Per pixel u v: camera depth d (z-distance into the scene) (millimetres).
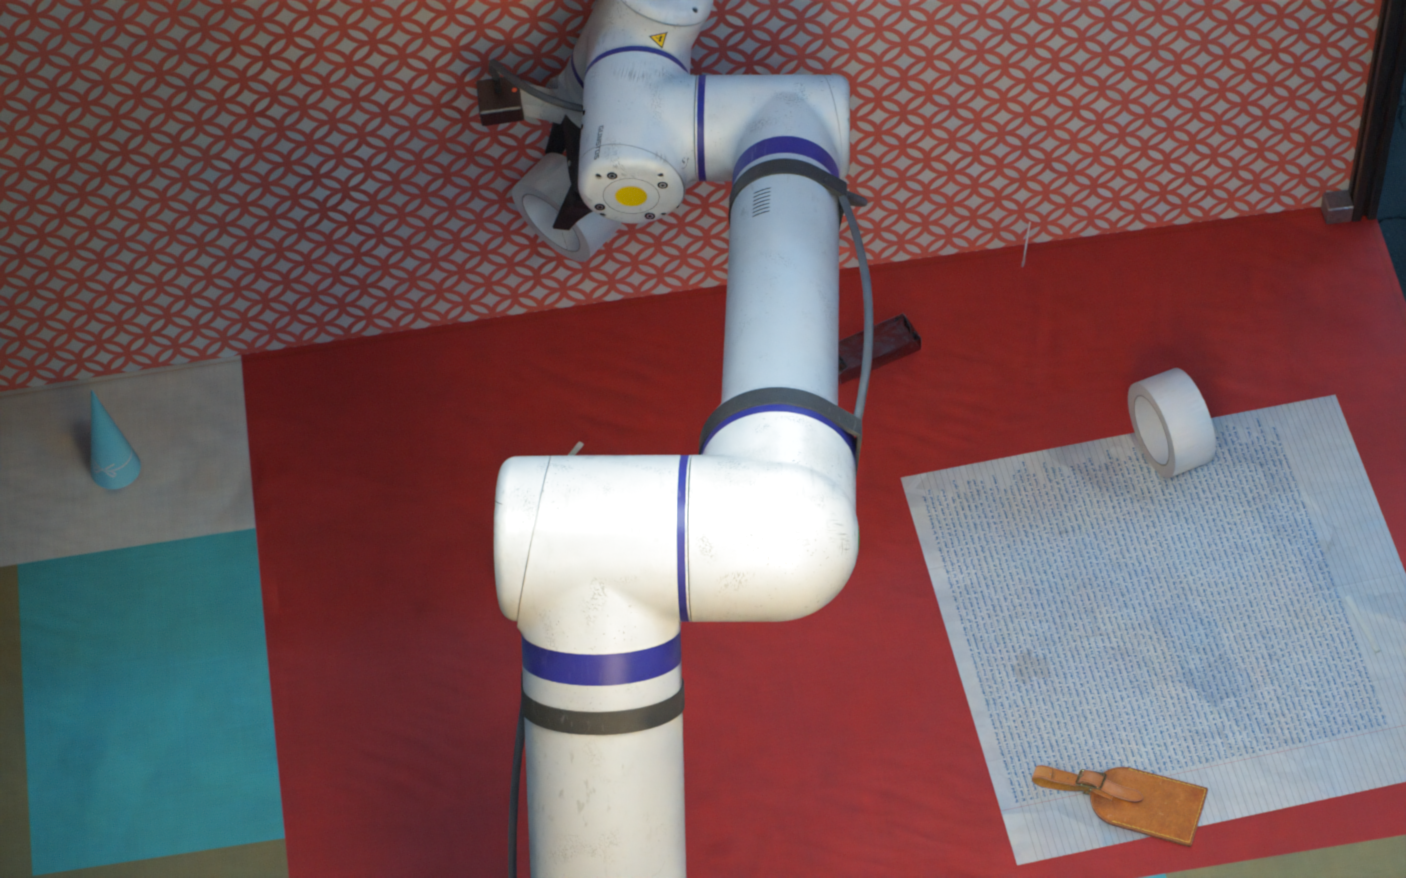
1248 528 3522
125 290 3489
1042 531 3514
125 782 3329
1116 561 3496
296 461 3544
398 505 3516
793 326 2803
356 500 3518
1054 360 3635
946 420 3589
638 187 3036
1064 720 3391
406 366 3614
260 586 3458
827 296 2863
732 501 2622
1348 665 3433
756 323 2810
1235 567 3495
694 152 3051
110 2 3129
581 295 3650
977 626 3449
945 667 3422
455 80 3321
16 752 3344
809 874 3291
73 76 3203
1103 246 3722
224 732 3363
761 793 3338
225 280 3509
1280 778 3360
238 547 3483
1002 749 3371
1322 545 3512
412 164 3415
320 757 3349
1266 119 3614
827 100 3045
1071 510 3529
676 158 3036
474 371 3612
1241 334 3660
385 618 3440
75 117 3252
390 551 3484
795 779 3348
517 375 3610
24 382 3583
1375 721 3398
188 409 3578
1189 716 3397
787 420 2691
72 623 3429
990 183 3621
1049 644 3439
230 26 3191
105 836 3295
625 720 2667
